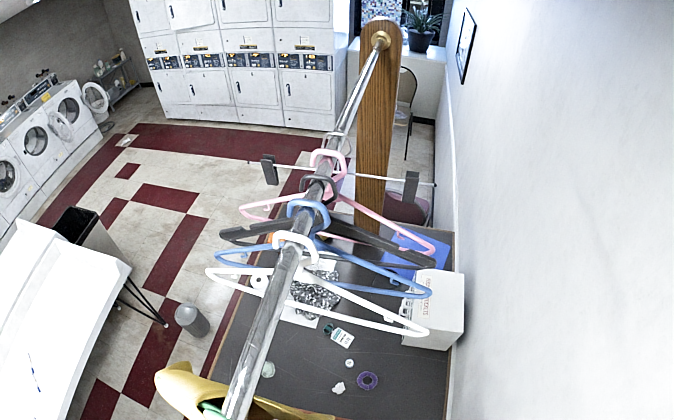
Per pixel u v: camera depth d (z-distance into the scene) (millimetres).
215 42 3124
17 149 2426
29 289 1317
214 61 3328
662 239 313
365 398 1154
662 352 265
